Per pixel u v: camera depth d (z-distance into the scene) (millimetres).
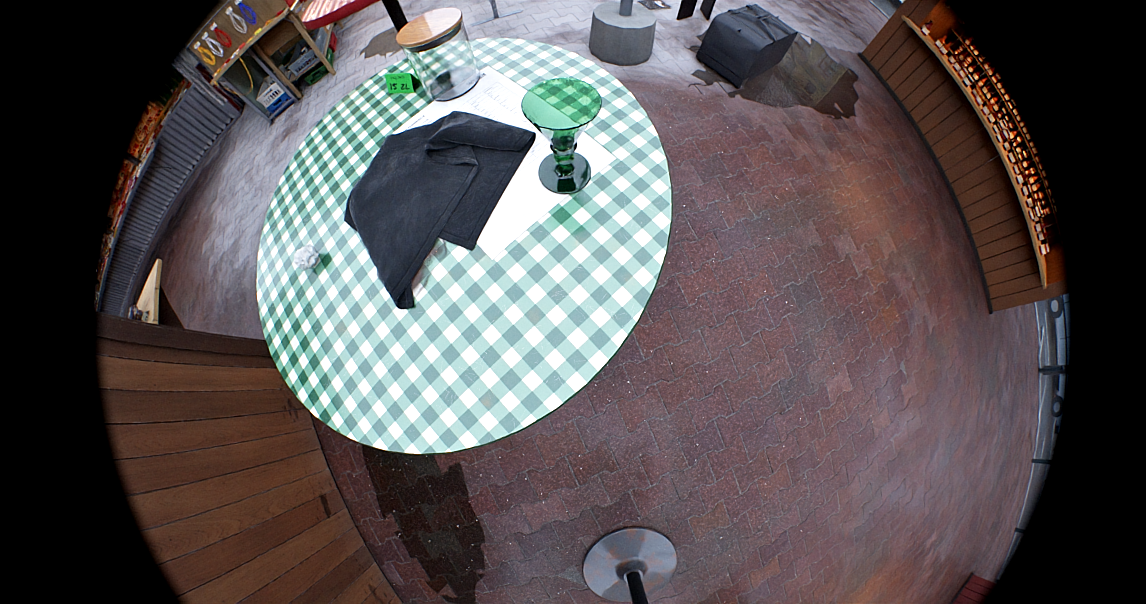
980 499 1239
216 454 625
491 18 1677
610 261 365
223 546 441
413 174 361
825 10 1957
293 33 1005
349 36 1719
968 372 1415
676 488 1331
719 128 1560
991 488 1242
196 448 528
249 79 1147
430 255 362
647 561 1255
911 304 1463
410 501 1302
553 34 1649
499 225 367
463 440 338
